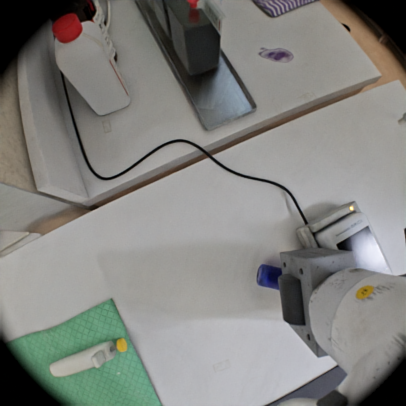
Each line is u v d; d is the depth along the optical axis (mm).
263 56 397
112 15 416
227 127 371
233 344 314
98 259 333
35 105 281
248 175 357
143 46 399
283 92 383
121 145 364
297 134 370
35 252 333
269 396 300
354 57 402
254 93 382
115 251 335
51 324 315
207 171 358
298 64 395
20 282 324
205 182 355
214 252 336
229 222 344
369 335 101
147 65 391
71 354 295
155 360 309
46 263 331
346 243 276
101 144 364
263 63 394
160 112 375
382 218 347
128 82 385
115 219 344
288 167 360
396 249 338
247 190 353
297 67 394
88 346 308
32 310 317
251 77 388
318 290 171
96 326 314
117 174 351
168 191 352
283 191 353
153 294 325
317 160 362
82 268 330
